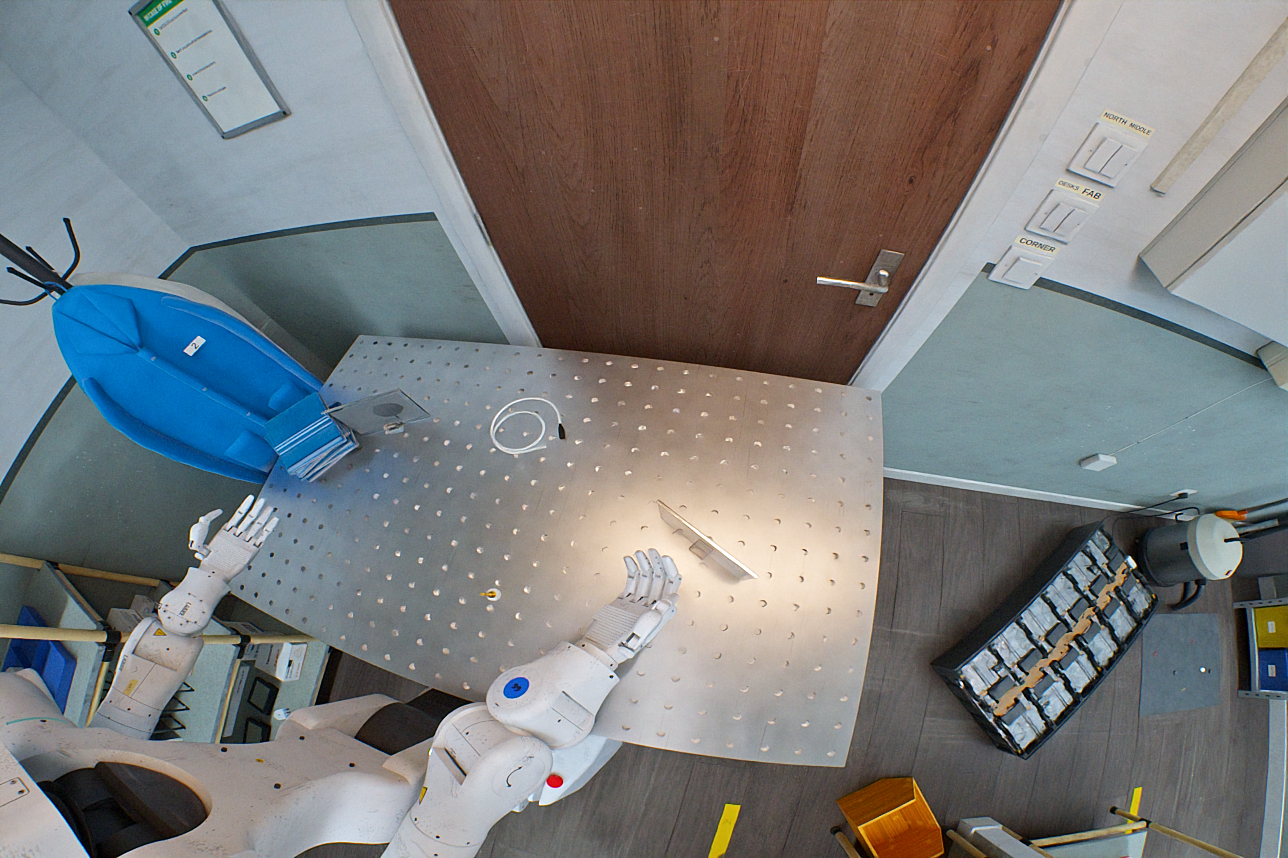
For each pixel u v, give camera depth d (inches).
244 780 7.08
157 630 13.06
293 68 14.32
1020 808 31.83
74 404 23.72
